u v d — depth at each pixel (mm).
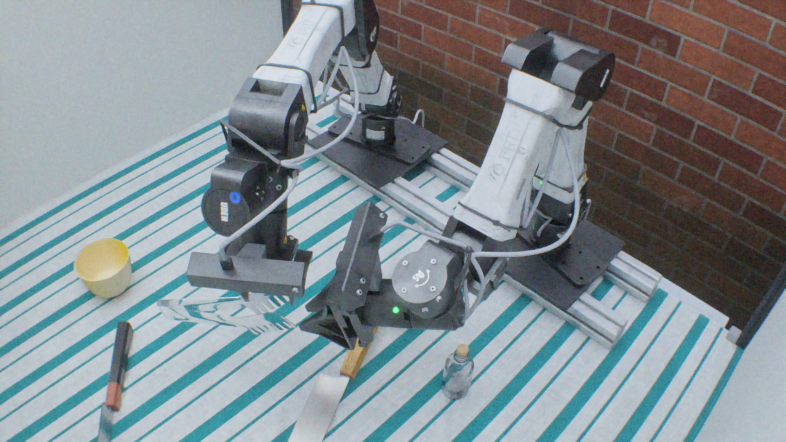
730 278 1770
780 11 1274
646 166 1806
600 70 652
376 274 668
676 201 1788
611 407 823
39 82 991
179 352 881
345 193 1153
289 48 695
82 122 1104
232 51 1299
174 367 861
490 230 673
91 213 1100
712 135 1592
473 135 2263
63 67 1015
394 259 1031
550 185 852
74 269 994
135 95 1169
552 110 633
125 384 834
